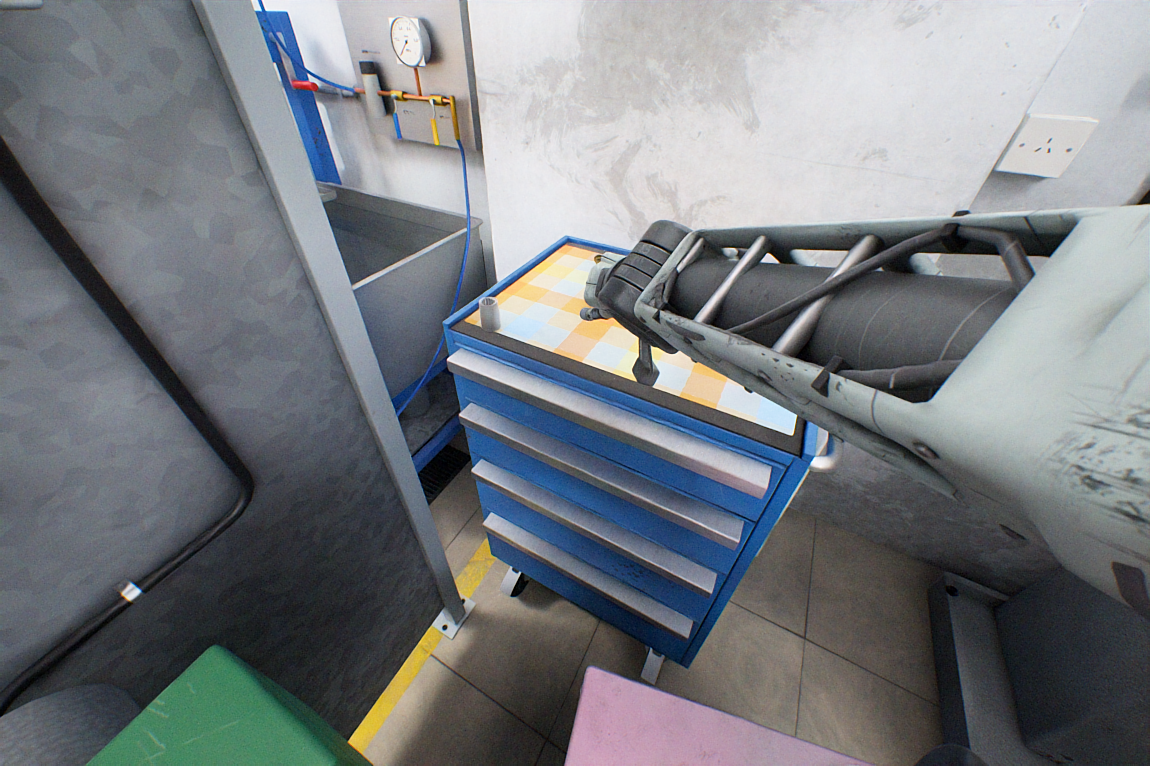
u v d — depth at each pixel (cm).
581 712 52.7
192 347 41.0
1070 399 7.7
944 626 110.8
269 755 25.8
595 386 58.2
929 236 12.9
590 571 87.5
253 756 25.8
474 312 70.6
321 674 73.1
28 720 30.5
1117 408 7.2
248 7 35.6
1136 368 7.1
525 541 92.2
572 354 62.2
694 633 83.3
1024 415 8.3
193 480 44.8
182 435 42.6
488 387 70.0
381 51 116.5
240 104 37.7
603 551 82.4
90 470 37.1
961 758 32.3
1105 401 7.3
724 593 71.3
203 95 35.9
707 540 64.7
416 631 98.2
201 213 38.3
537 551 90.6
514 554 105.2
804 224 18.0
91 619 40.0
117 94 31.6
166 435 41.3
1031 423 8.1
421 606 96.6
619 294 30.7
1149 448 6.8
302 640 66.5
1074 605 93.3
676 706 53.4
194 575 48.1
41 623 37.4
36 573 36.0
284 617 61.8
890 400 10.8
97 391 35.8
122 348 36.4
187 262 38.5
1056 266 9.3
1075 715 85.2
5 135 27.9
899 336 12.5
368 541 73.1
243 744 26.2
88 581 39.5
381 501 72.8
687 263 26.6
